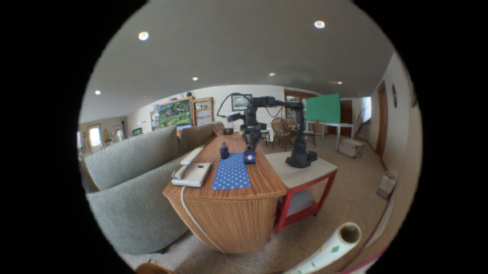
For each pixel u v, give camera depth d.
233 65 1.951
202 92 3.398
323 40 0.696
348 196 0.699
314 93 3.932
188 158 0.353
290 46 1.135
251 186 0.277
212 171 0.367
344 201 0.664
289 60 1.650
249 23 0.665
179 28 0.438
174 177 0.254
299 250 0.369
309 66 1.727
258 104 0.375
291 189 0.433
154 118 3.042
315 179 0.465
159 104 3.152
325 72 1.779
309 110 3.308
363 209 0.400
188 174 0.296
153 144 0.391
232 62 1.799
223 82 3.069
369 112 2.895
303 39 0.854
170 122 3.044
